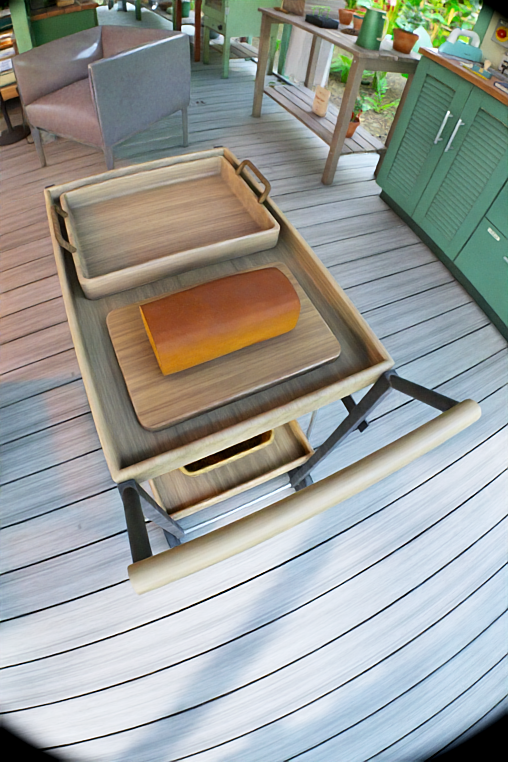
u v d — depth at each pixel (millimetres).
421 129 1524
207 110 2467
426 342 1538
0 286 1514
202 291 466
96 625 930
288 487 1195
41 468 1149
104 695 825
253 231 647
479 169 1343
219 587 1025
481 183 1367
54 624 913
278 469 874
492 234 1417
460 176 1455
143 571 279
